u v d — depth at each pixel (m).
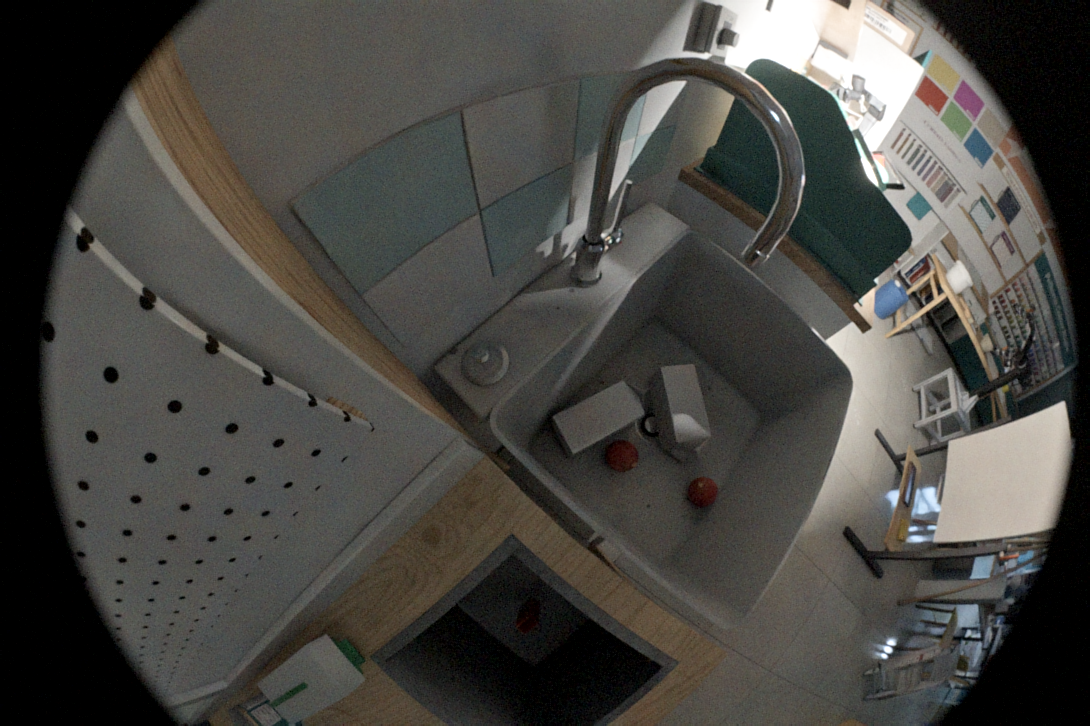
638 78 0.172
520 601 0.553
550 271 0.478
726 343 0.681
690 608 0.962
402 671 0.247
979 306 1.067
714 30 0.203
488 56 0.145
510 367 0.412
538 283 0.467
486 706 0.278
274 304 0.067
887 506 1.082
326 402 0.102
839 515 1.091
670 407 0.622
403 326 0.303
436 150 0.184
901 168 1.307
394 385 0.168
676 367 0.657
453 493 0.346
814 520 1.091
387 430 0.174
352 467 0.164
